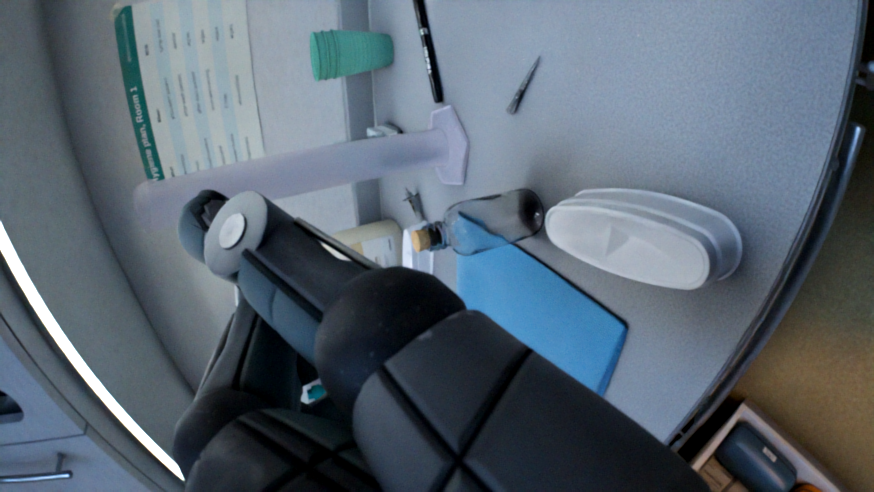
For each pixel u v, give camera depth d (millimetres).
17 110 248
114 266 482
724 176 129
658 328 181
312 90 542
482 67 286
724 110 121
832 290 516
